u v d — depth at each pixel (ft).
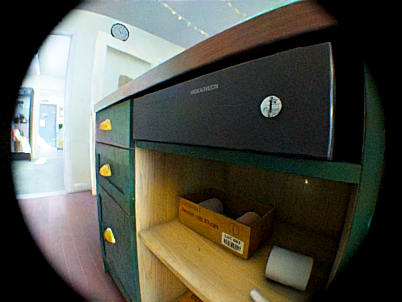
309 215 1.656
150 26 7.655
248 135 0.607
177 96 0.915
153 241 1.440
